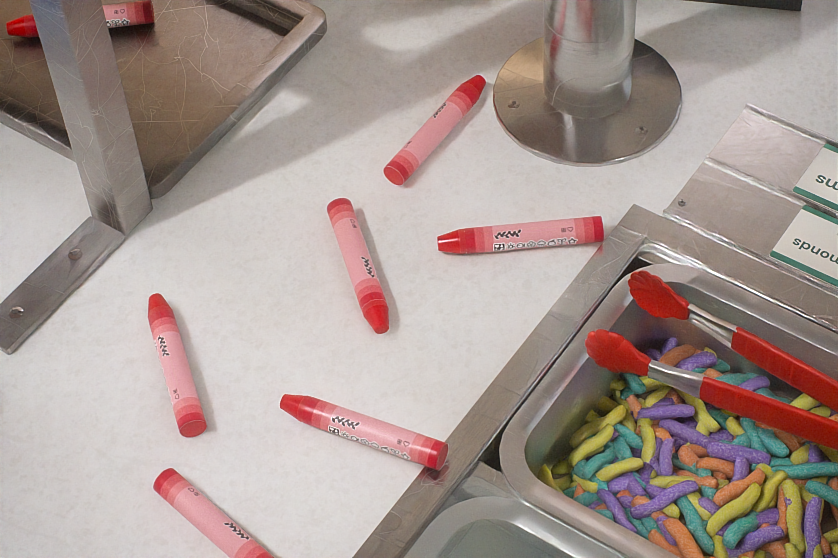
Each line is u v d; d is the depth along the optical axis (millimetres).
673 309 865
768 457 859
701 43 997
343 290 899
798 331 869
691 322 863
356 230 907
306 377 866
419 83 989
